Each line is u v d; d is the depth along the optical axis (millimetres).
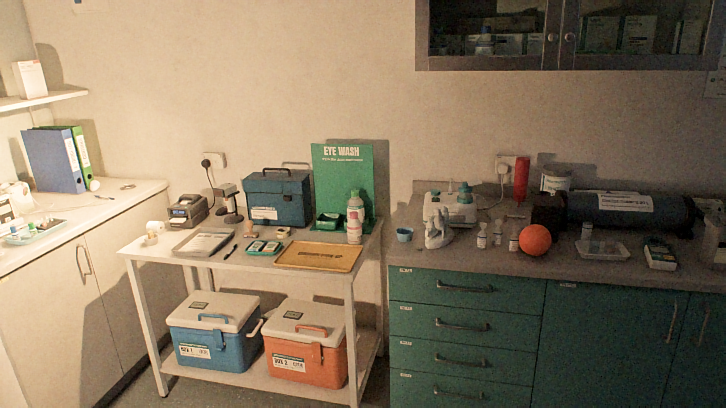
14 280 1564
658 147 1715
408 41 1801
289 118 2040
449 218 1630
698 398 1413
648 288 1328
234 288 2468
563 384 1513
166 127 2212
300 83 1970
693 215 1476
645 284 1306
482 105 1819
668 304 1330
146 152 2293
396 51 1826
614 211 1537
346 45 1865
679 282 1280
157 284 2305
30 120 2241
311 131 2036
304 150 2077
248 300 2117
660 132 1695
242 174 2202
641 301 1347
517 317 1466
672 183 1748
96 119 2297
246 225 1901
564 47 1390
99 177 2404
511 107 1795
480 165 1907
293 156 2101
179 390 2169
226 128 2134
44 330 1687
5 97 2086
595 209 1551
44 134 2076
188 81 2096
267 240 1894
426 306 1534
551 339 1464
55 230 1752
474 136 1870
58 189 2174
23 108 2201
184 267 2502
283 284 2377
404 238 1557
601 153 1773
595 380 1479
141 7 2022
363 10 1800
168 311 2400
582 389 1502
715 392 1392
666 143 1703
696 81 1607
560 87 1726
